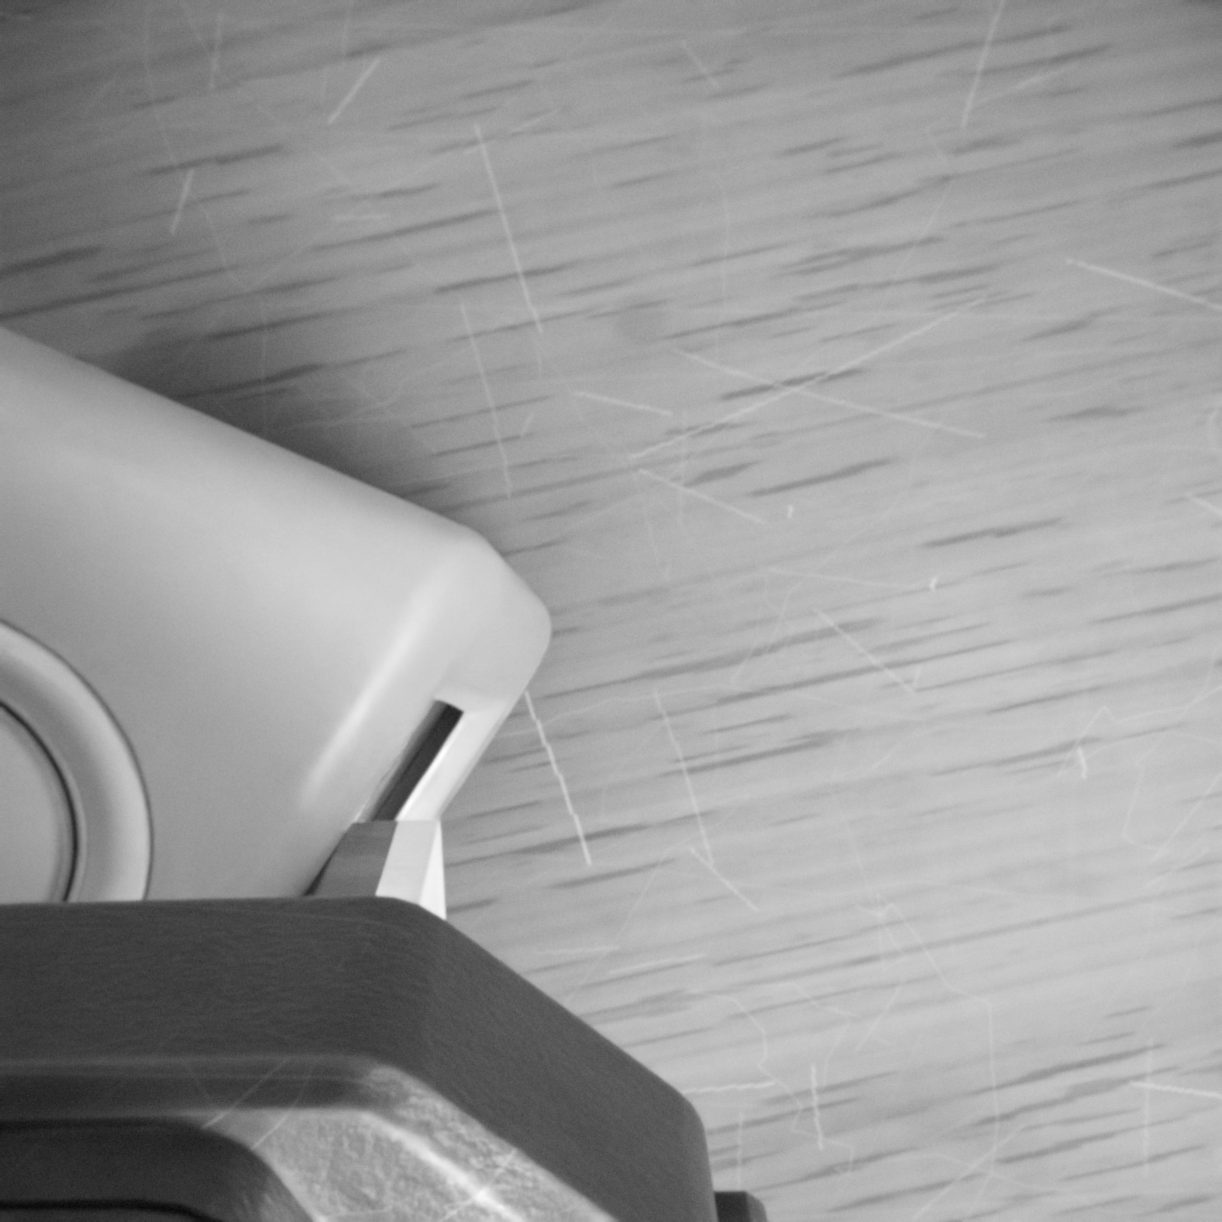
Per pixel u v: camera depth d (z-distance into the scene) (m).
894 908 0.245
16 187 0.246
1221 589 0.244
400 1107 0.109
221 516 0.165
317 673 0.165
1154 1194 0.246
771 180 0.244
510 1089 0.117
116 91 0.245
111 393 0.168
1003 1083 0.246
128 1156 0.105
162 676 0.165
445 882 0.246
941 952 0.246
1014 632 0.245
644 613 0.245
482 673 0.193
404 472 0.245
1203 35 0.243
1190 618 0.244
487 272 0.245
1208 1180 0.246
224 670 0.165
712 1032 0.246
